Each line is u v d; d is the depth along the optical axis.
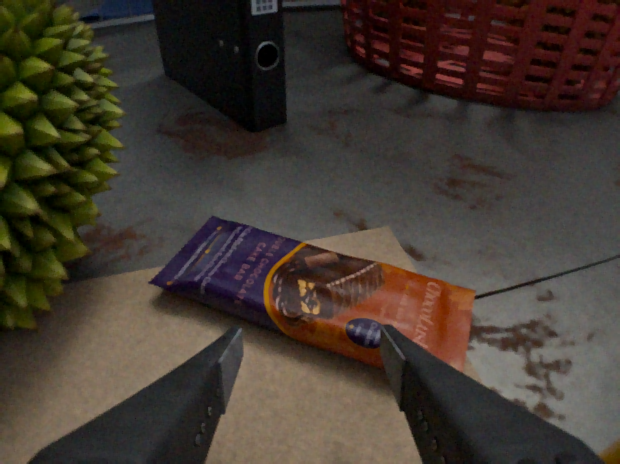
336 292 0.229
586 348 0.226
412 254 0.295
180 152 0.413
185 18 0.462
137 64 0.664
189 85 0.542
